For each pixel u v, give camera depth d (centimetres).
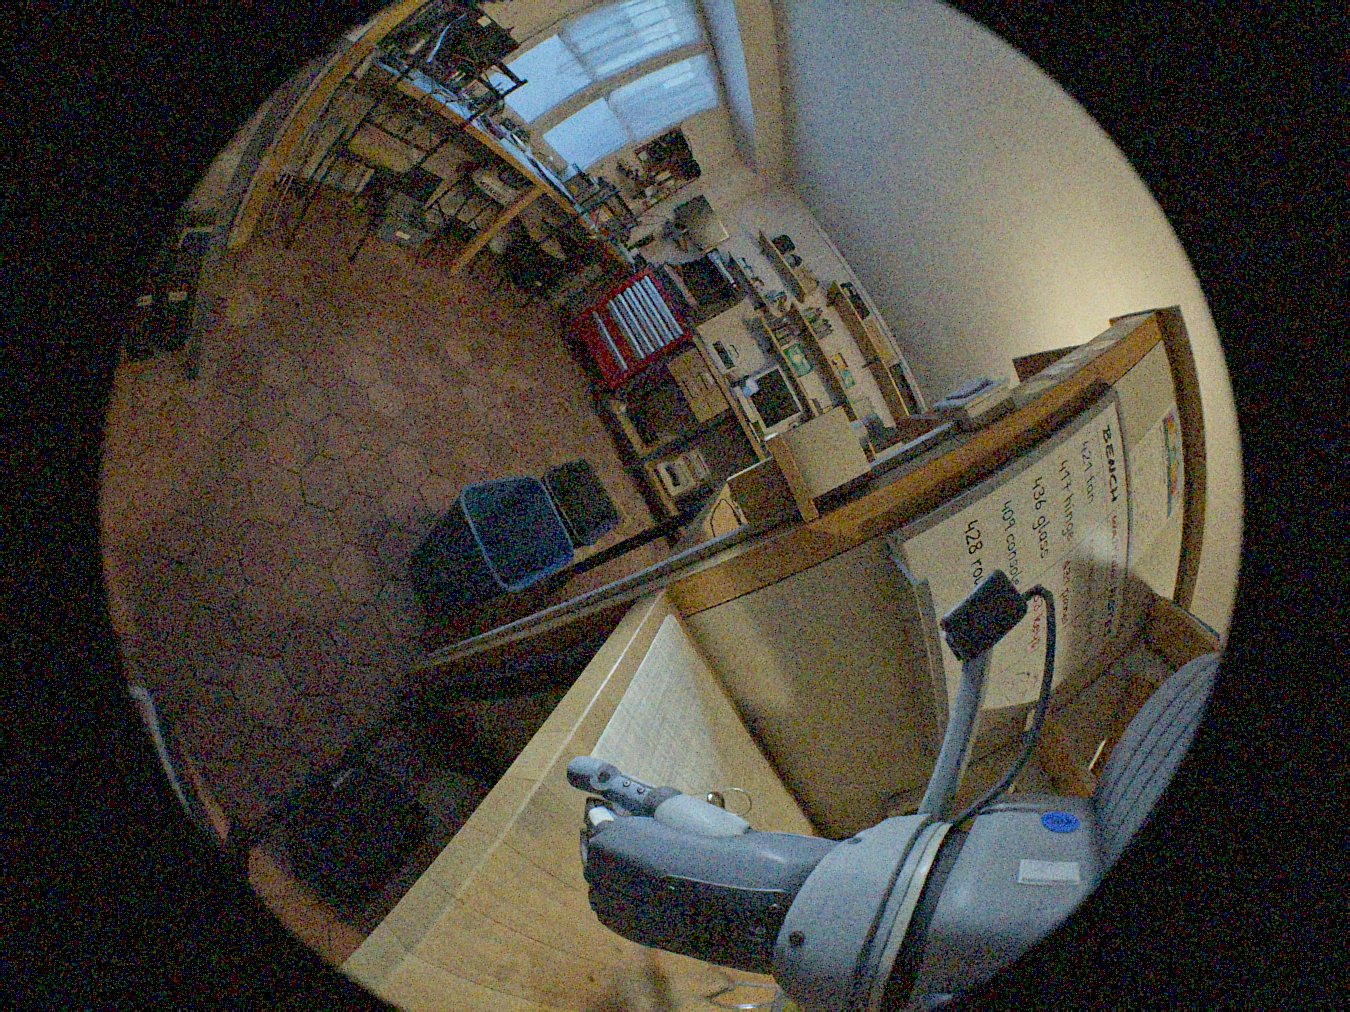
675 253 246.7
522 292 212.9
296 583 45.5
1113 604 19.5
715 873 5.5
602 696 21.1
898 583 28.2
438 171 100.2
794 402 239.9
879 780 37.2
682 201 213.1
